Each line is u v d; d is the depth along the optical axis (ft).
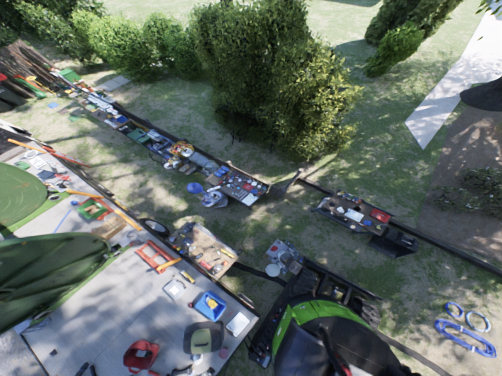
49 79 22.029
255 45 8.967
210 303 7.704
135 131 15.537
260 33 8.224
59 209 10.527
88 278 8.265
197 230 10.149
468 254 10.656
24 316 7.131
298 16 8.278
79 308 8.040
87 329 7.652
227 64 9.978
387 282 10.593
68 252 6.430
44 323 7.789
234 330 7.435
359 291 9.843
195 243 9.796
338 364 4.736
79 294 8.314
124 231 9.721
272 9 7.643
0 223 9.215
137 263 8.888
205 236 9.964
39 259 5.568
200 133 17.295
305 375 6.048
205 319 7.669
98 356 7.203
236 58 9.608
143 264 8.854
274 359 6.858
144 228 9.723
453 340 9.145
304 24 8.510
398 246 11.443
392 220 11.799
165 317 7.757
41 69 20.968
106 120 15.056
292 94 9.276
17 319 6.935
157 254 8.776
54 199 10.269
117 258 9.041
